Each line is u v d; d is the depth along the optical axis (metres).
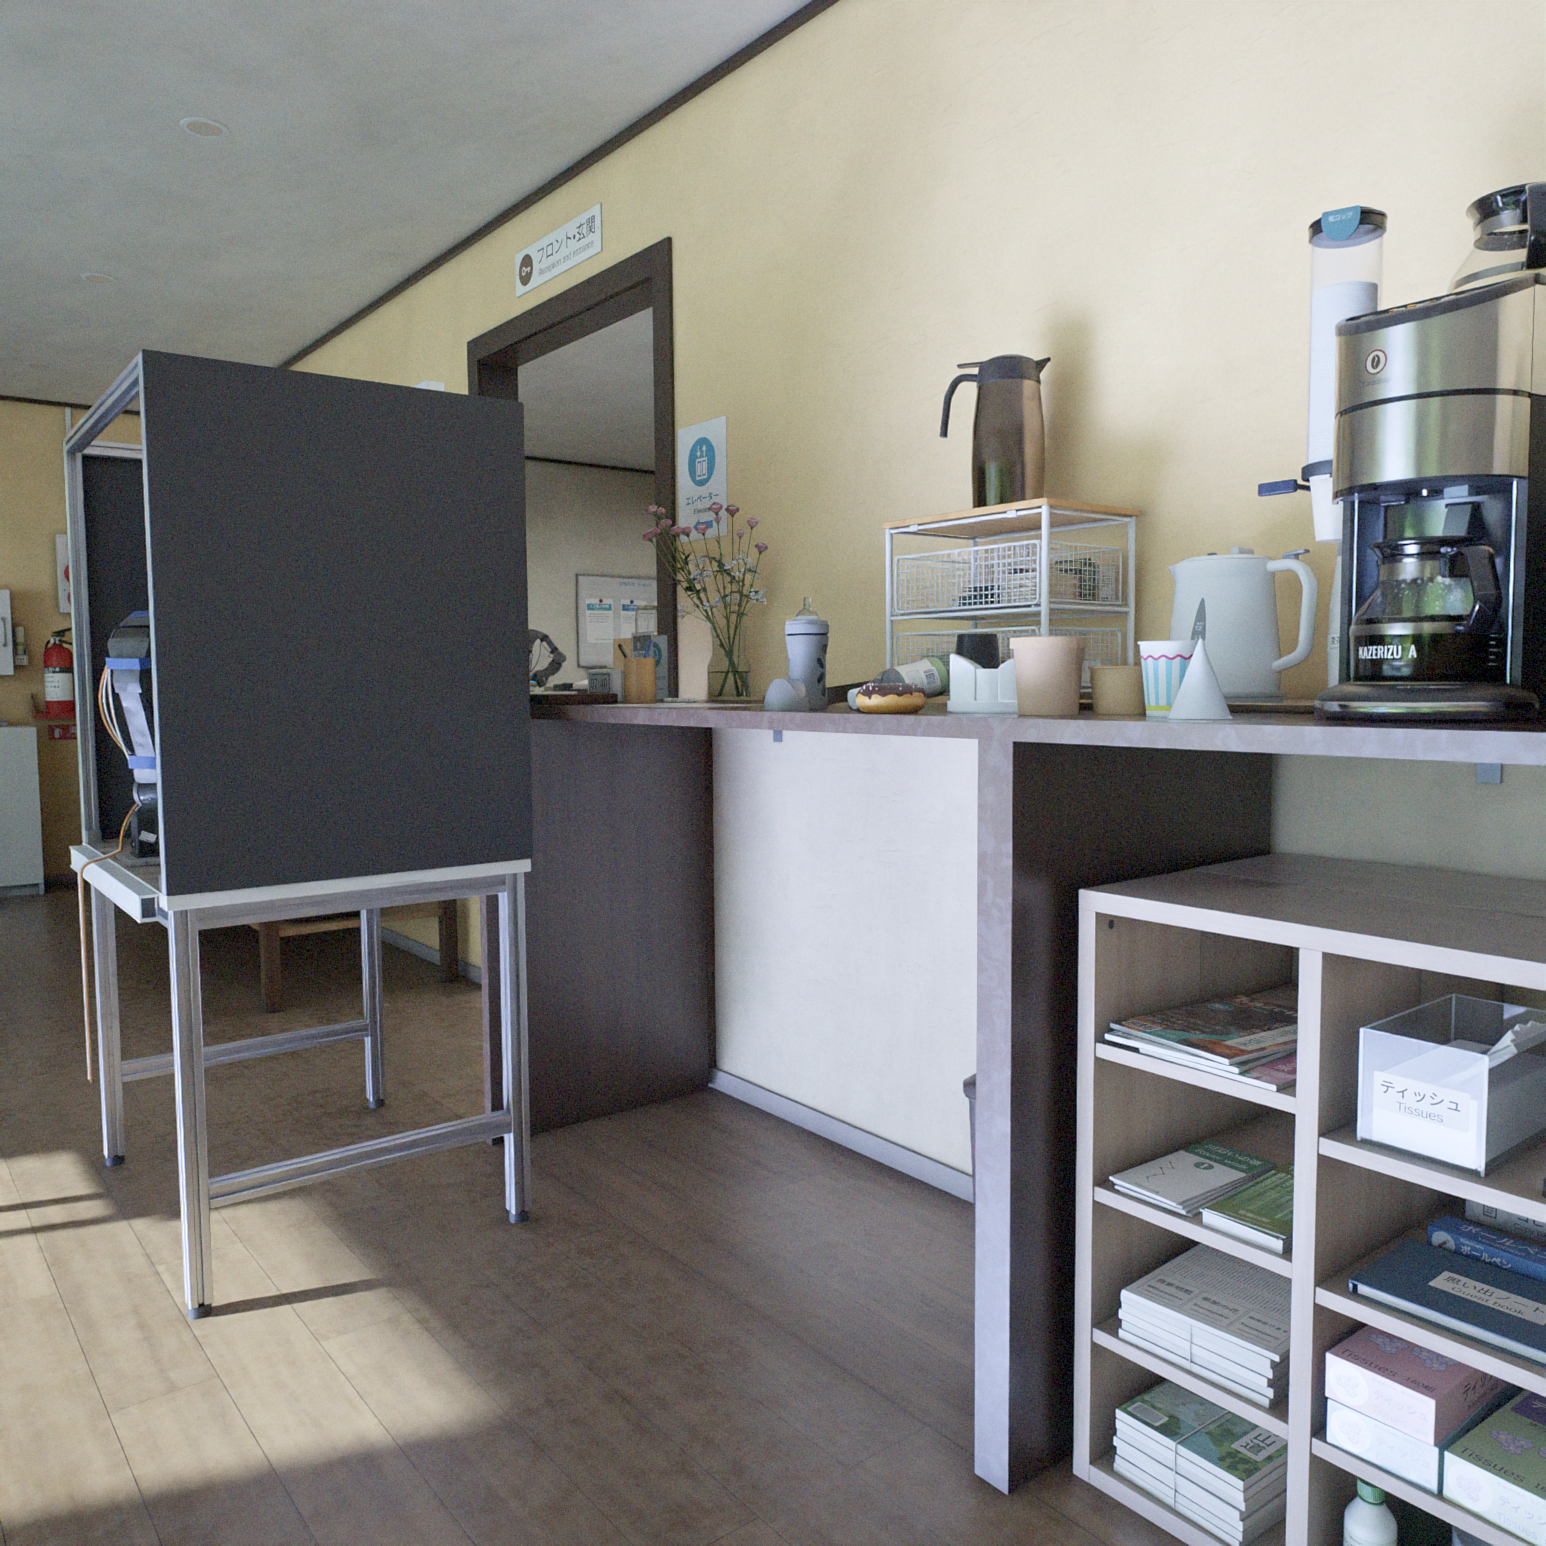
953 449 2.389
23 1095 3.126
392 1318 2.017
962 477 2.374
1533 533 1.267
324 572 2.063
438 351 4.265
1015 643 1.608
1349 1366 1.316
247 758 2.004
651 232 3.181
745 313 2.886
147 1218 2.402
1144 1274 1.646
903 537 2.510
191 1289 2.011
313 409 2.038
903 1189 2.509
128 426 6.495
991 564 2.269
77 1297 2.095
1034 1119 1.563
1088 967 1.550
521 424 2.264
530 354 3.913
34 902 5.890
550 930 2.825
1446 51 1.649
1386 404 1.269
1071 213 2.142
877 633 2.585
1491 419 1.231
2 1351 1.927
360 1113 2.976
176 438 1.915
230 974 4.404
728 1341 1.939
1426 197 1.678
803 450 2.745
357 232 3.943
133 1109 3.017
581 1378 1.840
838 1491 1.579
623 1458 1.650
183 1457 1.660
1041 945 1.554
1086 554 2.154
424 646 2.175
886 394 2.527
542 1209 2.428
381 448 2.110
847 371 2.617
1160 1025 1.550
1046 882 1.554
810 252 2.692
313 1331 1.979
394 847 2.161
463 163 3.424
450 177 3.518
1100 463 2.121
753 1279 2.138
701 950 3.094
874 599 2.587
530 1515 1.539
